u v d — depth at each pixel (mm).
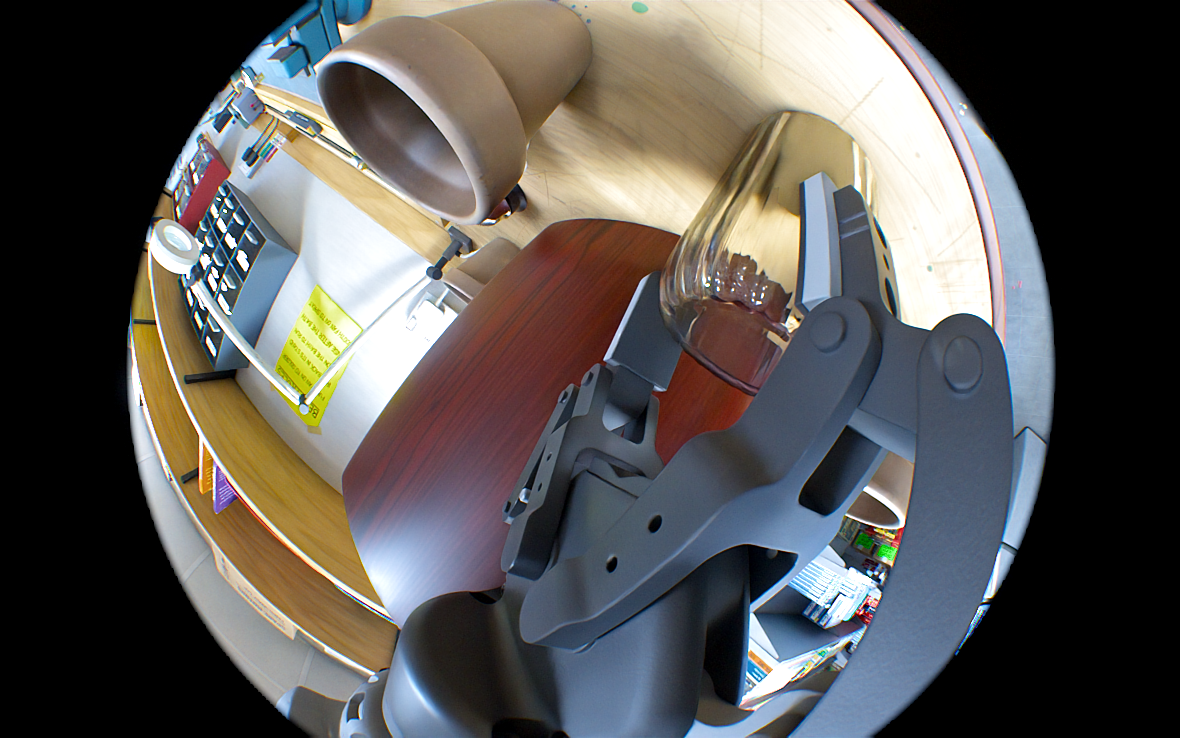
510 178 93
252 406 415
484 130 65
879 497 87
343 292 508
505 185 94
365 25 63
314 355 490
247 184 330
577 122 150
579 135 161
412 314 536
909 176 51
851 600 671
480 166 73
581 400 100
